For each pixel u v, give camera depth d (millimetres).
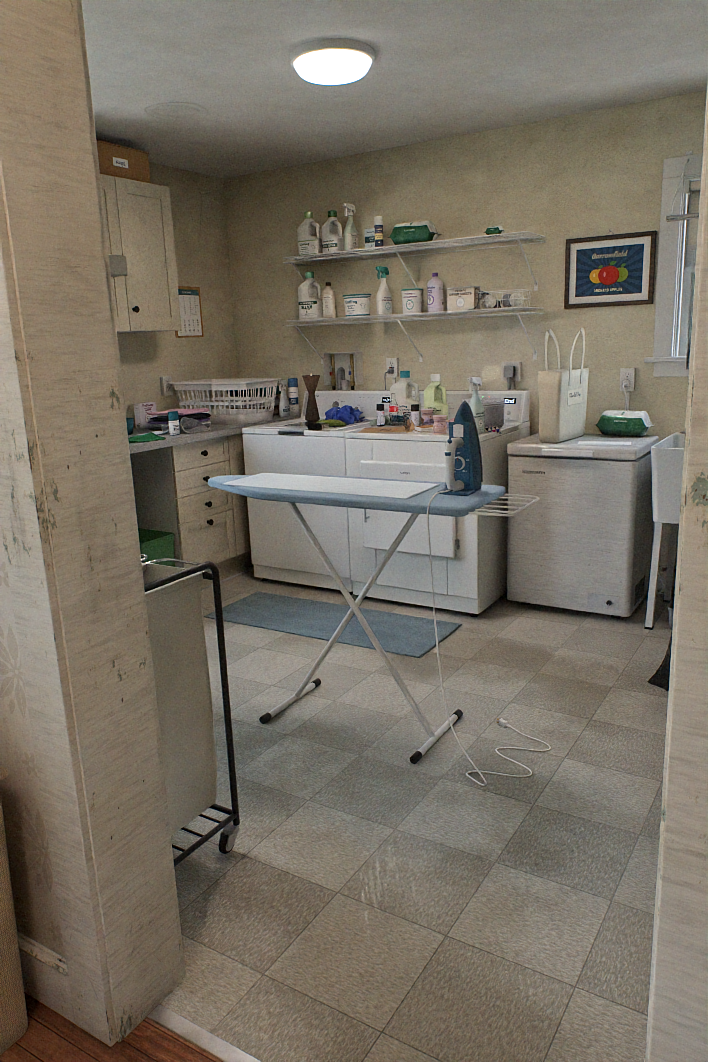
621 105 3784
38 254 1265
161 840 1641
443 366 4574
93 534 1413
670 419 3986
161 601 1885
